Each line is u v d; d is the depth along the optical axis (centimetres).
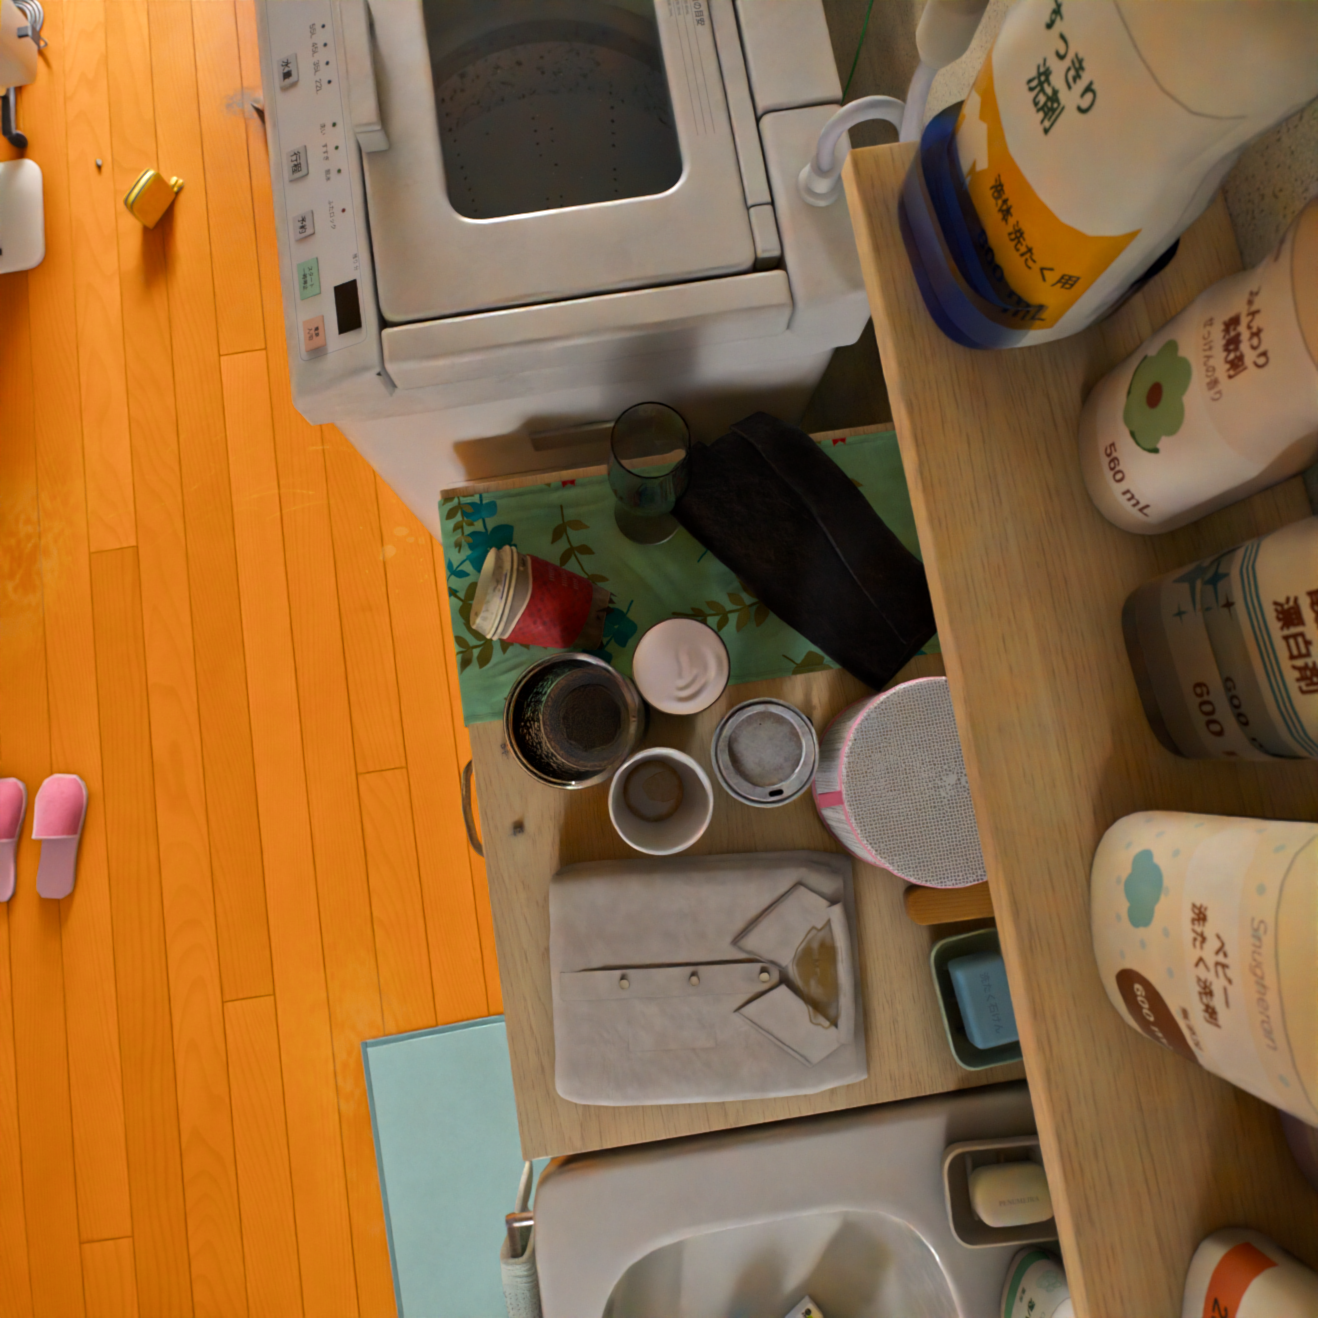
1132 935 32.8
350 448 165.7
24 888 153.9
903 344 40.2
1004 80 32.7
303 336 69.9
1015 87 32.1
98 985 151.4
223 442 166.1
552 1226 71.5
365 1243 144.9
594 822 76.4
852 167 41.7
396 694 158.7
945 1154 70.7
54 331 169.8
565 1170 72.3
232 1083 148.8
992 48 33.8
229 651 160.1
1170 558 38.6
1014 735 37.5
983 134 34.9
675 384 78.7
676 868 72.6
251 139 175.7
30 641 160.6
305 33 73.0
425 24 72.4
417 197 69.5
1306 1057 24.3
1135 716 37.5
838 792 64.6
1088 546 38.7
